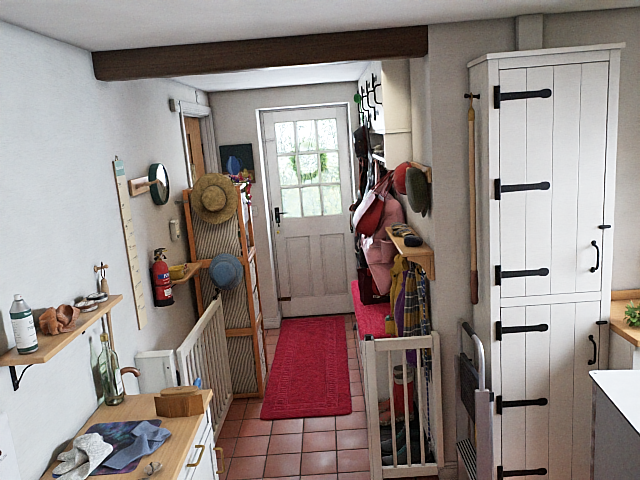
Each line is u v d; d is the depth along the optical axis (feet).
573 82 6.543
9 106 5.332
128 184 8.321
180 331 10.515
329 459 9.444
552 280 7.071
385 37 7.284
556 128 6.658
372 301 12.607
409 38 7.286
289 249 16.420
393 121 9.137
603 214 6.898
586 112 6.617
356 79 14.304
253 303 11.403
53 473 5.389
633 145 7.572
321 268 16.516
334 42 7.301
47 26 5.689
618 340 7.015
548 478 7.694
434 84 7.400
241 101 14.753
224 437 10.402
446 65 7.348
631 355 6.732
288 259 16.500
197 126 14.459
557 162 6.746
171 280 9.659
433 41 7.282
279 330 15.876
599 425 5.918
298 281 16.620
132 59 7.357
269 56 7.334
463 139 7.557
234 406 11.574
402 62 8.935
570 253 6.994
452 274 7.973
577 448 7.590
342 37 7.287
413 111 8.861
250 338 11.620
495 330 7.220
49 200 5.953
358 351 13.932
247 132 14.929
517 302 7.138
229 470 9.356
